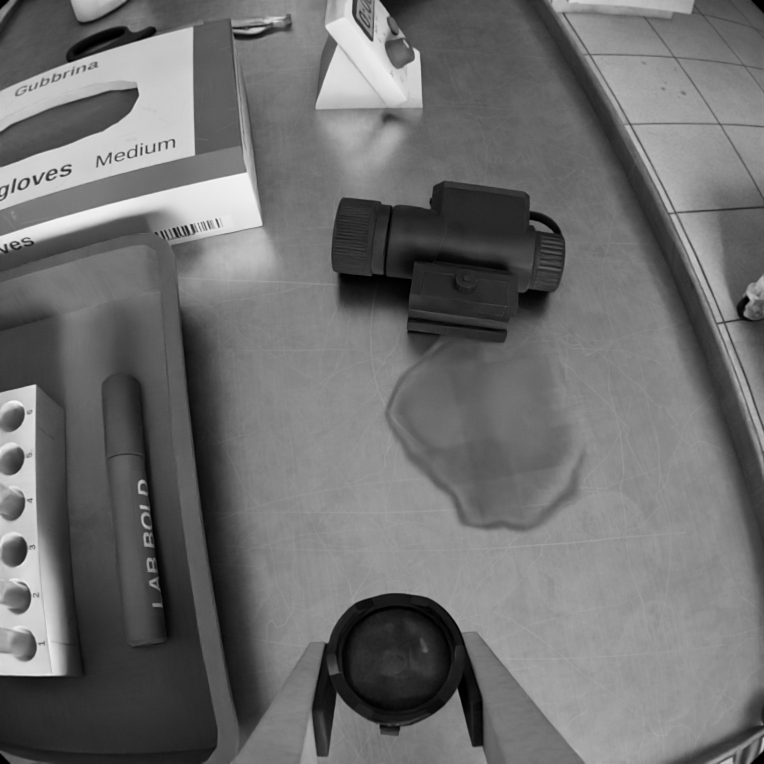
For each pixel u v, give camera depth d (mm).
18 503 288
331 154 398
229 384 335
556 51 442
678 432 318
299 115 414
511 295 310
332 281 359
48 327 349
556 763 80
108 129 325
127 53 355
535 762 81
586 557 294
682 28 1779
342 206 329
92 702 265
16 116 352
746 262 1380
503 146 399
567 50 429
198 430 325
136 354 341
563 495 306
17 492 281
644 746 254
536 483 310
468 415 324
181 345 295
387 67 378
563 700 267
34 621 248
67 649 262
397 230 325
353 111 414
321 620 286
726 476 307
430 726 264
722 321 1318
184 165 317
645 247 365
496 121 408
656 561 291
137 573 273
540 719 94
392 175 390
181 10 479
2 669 238
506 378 332
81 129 349
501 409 325
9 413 297
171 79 340
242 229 374
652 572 289
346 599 289
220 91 333
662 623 279
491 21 457
